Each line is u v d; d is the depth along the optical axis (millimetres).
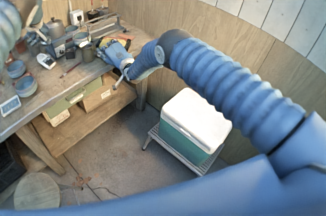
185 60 356
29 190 739
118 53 875
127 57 866
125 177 1444
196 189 165
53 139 1340
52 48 947
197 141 1040
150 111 1917
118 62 863
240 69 284
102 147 1592
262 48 849
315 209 99
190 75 345
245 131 265
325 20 518
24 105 762
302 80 769
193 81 345
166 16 1167
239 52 964
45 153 1059
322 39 579
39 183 774
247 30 852
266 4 696
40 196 734
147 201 153
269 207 151
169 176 1492
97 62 1016
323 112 746
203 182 170
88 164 1471
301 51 697
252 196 162
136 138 1694
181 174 1514
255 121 245
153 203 153
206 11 951
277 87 905
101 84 1107
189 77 356
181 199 157
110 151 1578
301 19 611
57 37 951
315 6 520
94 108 1579
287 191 160
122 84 1818
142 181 1440
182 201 156
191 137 1059
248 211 149
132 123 1796
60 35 958
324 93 698
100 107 1604
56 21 917
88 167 1454
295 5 594
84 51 941
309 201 127
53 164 1193
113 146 1613
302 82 774
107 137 1663
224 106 288
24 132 827
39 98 801
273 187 169
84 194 1302
